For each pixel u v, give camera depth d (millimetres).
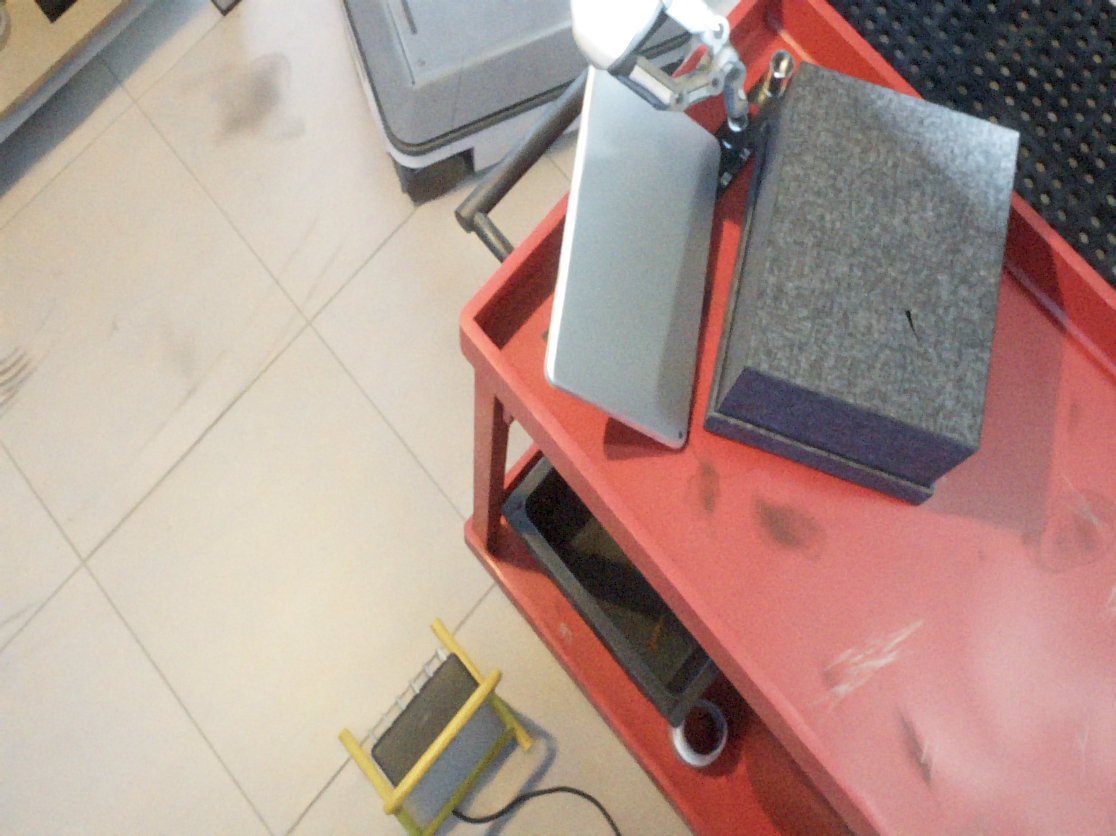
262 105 1985
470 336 952
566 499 1655
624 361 934
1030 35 2039
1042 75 2013
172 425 1823
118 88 1991
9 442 1811
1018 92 2002
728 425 959
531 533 1452
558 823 1664
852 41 1037
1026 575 958
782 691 928
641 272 954
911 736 920
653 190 970
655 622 1608
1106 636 945
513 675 1722
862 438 904
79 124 1971
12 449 1808
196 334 1867
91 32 1798
